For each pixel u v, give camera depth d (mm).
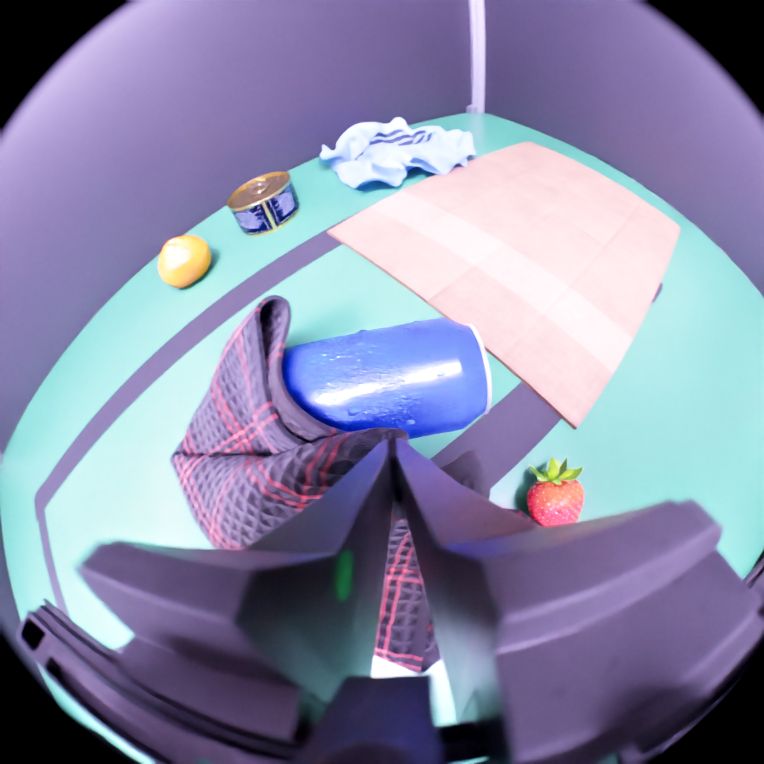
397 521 128
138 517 186
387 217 290
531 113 389
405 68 332
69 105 91
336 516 51
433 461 186
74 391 264
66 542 174
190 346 255
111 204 244
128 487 198
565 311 216
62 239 213
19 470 225
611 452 169
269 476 120
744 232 183
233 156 323
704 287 217
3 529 175
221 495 140
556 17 167
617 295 218
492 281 237
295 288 265
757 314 189
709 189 203
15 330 208
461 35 294
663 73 125
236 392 181
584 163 344
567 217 270
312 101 318
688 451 155
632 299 215
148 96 168
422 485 61
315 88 301
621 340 199
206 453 196
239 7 127
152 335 273
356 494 60
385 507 75
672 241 247
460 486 58
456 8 233
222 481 148
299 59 246
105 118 148
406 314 236
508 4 193
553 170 322
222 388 184
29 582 140
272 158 364
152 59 127
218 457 174
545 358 201
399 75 341
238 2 119
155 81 157
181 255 254
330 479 111
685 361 186
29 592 131
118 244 292
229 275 292
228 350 173
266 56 218
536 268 239
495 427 190
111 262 301
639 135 252
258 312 141
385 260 260
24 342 233
